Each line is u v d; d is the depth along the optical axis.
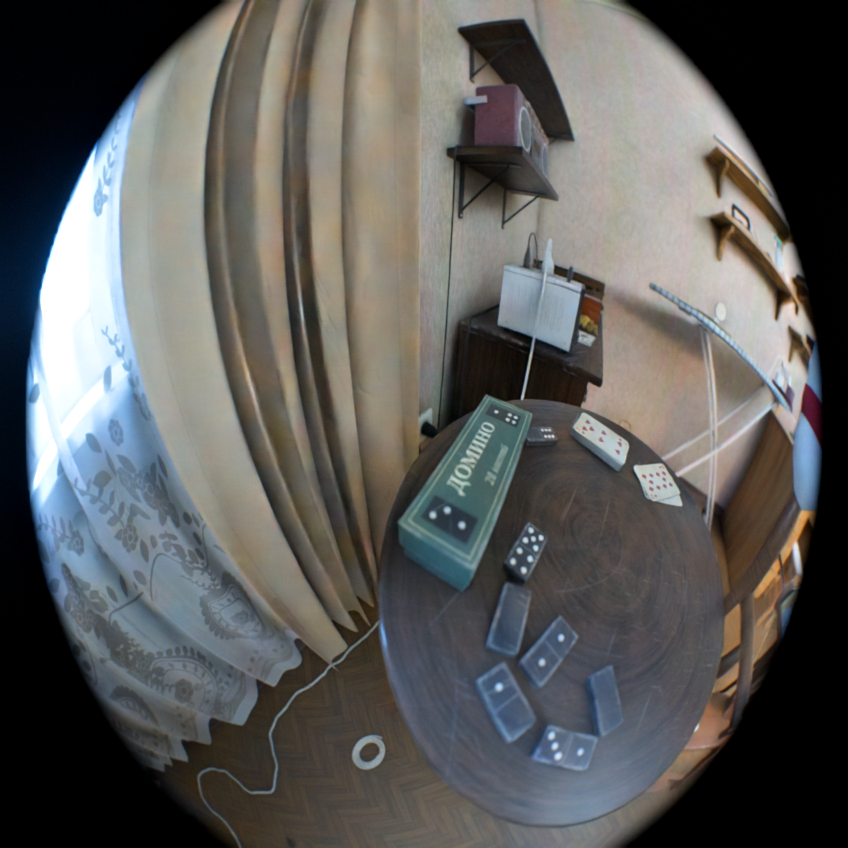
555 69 0.555
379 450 0.373
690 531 0.185
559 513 0.232
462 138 0.476
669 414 0.994
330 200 0.174
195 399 0.148
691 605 0.121
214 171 0.090
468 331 0.668
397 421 0.383
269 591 0.278
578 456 0.293
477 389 0.758
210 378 0.147
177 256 0.095
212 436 0.167
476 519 0.183
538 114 0.631
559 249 1.131
